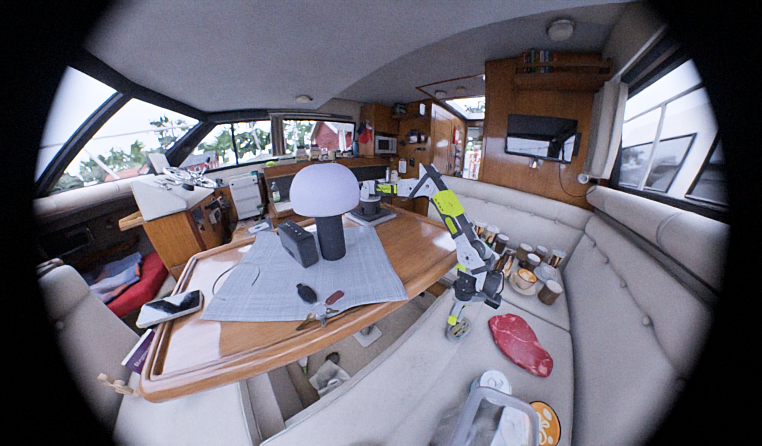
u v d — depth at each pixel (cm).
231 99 78.6
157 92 31.4
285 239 41.3
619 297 18.4
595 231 40.4
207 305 22.8
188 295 21.8
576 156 54.1
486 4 23.1
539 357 27.1
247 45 36.1
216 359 13.7
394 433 19.1
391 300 29.3
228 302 25.1
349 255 46.3
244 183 123.5
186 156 86.7
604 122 28.2
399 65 97.1
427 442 16.5
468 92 131.3
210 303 23.3
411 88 142.9
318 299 30.6
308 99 115.8
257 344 19.0
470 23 33.6
